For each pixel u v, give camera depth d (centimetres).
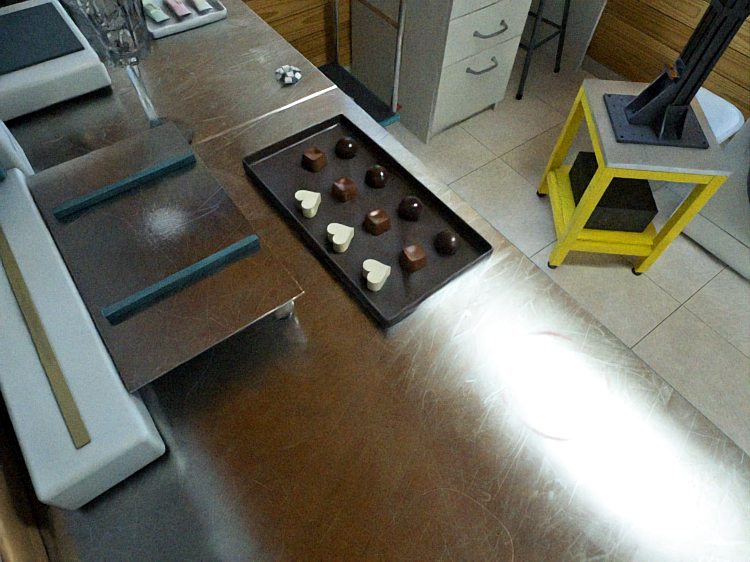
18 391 37.6
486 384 45.0
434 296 49.7
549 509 39.2
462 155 194.3
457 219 54.4
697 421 43.7
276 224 54.9
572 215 146.1
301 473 40.2
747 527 38.9
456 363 46.1
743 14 107.1
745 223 153.5
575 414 43.7
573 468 41.1
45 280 43.3
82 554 36.5
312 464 40.6
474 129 203.3
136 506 38.4
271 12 175.9
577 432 42.8
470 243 53.7
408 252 50.9
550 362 46.4
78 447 35.3
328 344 46.8
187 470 40.0
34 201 48.8
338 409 43.3
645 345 149.2
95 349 39.7
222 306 42.3
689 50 118.0
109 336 40.4
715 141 130.9
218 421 42.4
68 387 37.8
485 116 208.3
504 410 43.7
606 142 129.4
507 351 47.0
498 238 54.8
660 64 200.8
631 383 45.5
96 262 44.5
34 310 41.4
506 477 40.5
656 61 201.5
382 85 201.6
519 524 38.5
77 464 34.8
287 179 58.3
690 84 121.8
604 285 161.2
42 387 37.8
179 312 41.9
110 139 61.9
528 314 49.3
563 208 159.5
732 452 42.2
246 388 44.1
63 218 47.3
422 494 39.6
